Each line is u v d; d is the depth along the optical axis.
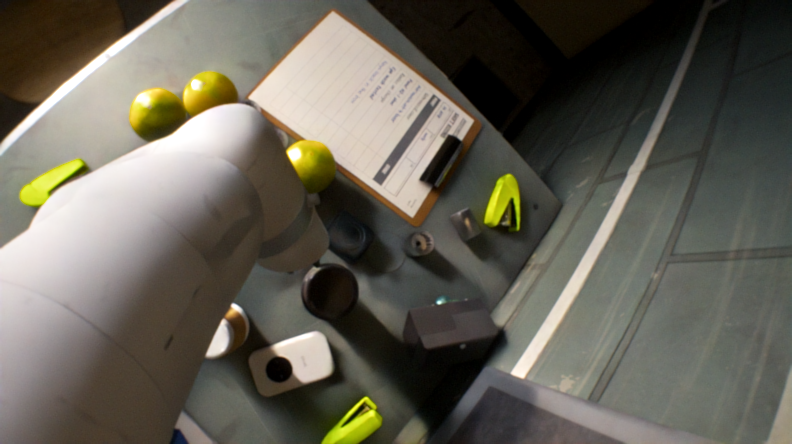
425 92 0.589
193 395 0.443
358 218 0.536
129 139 0.453
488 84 1.241
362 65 0.561
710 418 0.217
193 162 0.153
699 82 0.544
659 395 0.265
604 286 0.420
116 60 0.456
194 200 0.136
